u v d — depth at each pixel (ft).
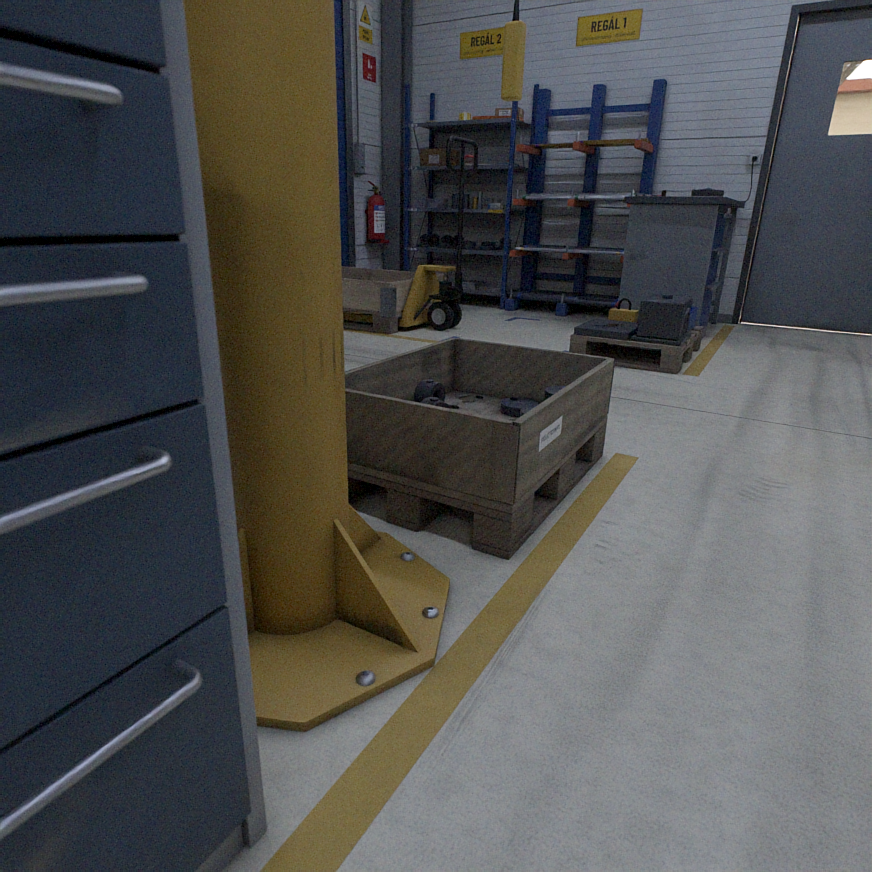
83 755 1.682
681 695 3.399
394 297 13.256
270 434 3.253
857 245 14.287
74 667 1.606
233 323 3.068
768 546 4.988
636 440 7.316
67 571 1.537
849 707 3.343
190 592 1.903
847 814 2.736
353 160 17.827
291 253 2.975
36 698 1.531
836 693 3.441
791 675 3.569
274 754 2.968
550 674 3.531
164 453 1.609
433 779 2.856
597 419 6.277
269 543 3.483
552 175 17.141
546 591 4.315
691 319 11.887
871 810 2.757
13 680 1.472
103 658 1.677
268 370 3.134
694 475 6.348
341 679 3.364
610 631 3.913
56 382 1.424
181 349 1.702
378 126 18.512
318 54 2.808
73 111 1.342
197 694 2.014
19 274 1.312
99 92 1.258
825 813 2.738
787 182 14.614
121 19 1.393
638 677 3.525
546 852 2.540
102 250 1.457
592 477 6.238
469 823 2.654
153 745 1.893
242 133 2.749
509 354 6.976
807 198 14.508
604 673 3.549
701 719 3.238
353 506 5.498
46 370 1.399
